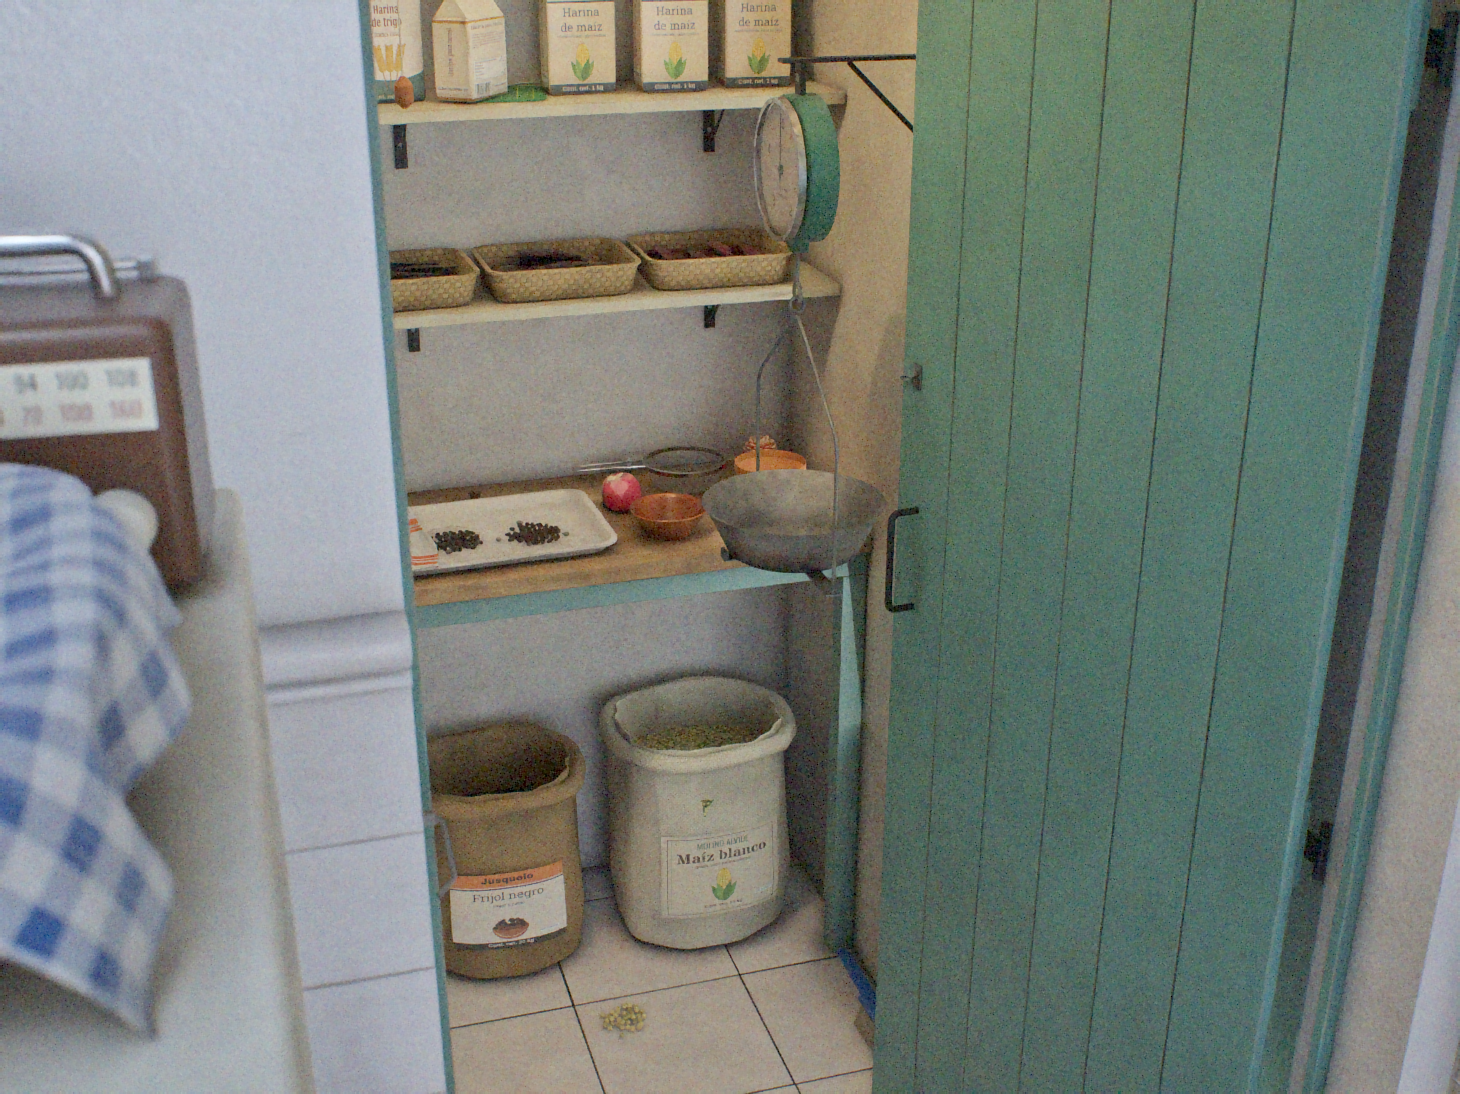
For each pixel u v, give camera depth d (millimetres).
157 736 541
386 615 1042
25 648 494
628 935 3206
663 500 2863
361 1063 1158
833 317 2889
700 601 3271
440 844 2950
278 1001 476
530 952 3049
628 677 3287
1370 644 1482
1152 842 1782
